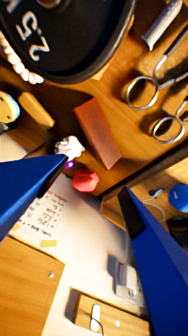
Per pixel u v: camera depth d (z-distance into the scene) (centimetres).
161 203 37.3
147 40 16.6
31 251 27.4
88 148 33.7
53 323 24.2
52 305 25.6
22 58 14.2
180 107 21.3
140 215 5.0
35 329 21.3
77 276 31.5
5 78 27.4
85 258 35.4
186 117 23.2
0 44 22.4
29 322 21.4
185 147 29.1
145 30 17.7
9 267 23.9
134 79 20.8
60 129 32.2
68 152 25.5
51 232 33.8
